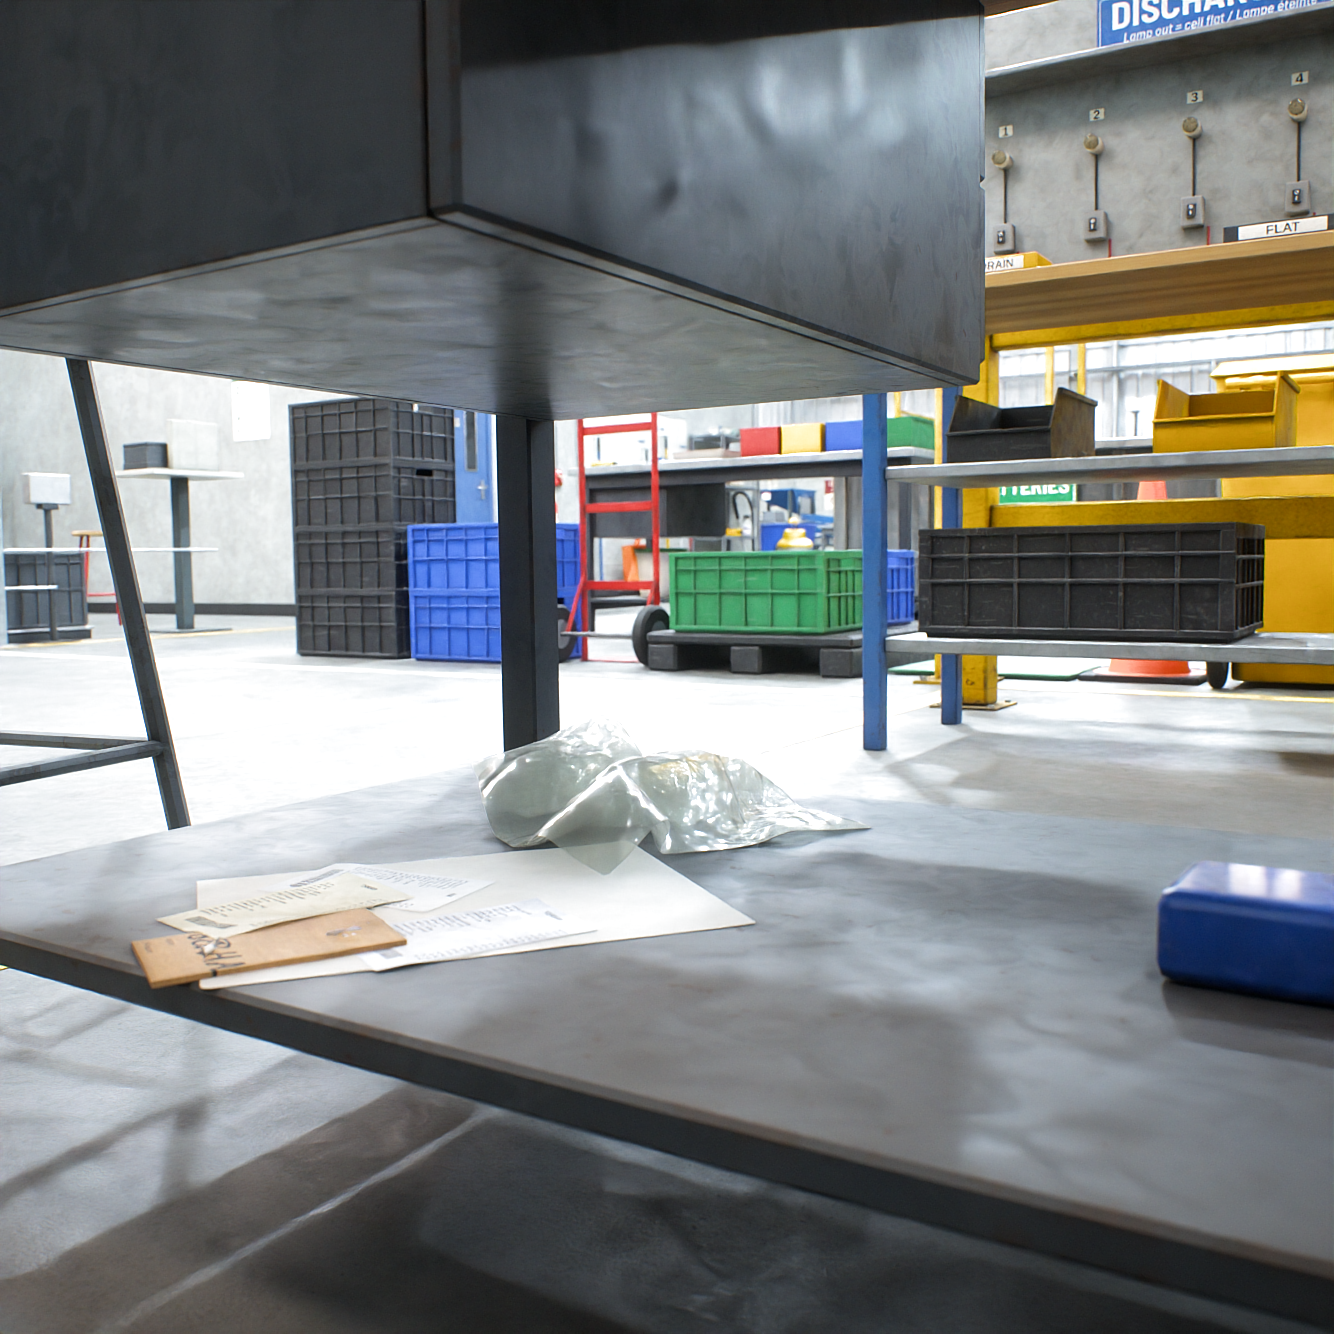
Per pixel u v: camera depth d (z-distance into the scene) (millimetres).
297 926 672
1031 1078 471
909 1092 461
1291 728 2850
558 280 646
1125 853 825
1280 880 579
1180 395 2568
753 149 717
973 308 1039
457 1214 770
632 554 12394
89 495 11299
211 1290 689
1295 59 2514
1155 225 2681
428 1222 761
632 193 617
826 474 5938
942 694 3009
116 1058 1021
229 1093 952
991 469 2462
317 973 603
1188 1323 646
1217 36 2503
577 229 580
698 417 13587
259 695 3905
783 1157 429
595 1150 853
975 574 2534
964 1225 396
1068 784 2196
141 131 613
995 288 2416
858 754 2569
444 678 4399
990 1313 659
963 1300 672
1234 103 2581
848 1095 459
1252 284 2391
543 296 684
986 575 2522
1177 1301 666
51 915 710
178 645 6479
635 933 662
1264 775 2252
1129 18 2674
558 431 11522
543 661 1314
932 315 961
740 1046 508
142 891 762
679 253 655
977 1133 427
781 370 966
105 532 1198
